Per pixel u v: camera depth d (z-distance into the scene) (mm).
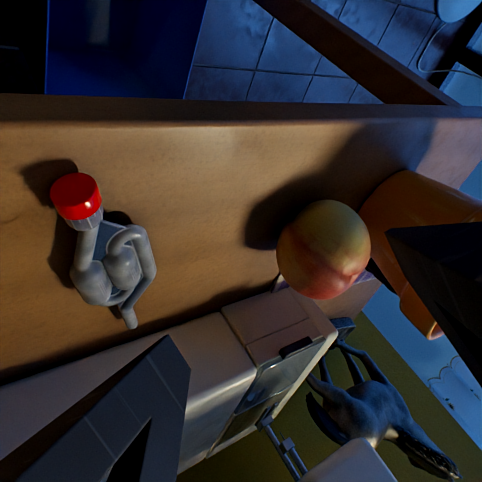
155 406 83
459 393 1912
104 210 251
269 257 414
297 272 349
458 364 1857
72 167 219
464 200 394
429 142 437
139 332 372
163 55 890
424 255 57
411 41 1592
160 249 307
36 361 316
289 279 361
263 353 402
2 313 263
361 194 432
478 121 470
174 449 83
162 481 77
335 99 1573
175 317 390
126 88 893
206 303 405
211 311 423
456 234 58
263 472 698
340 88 1546
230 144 273
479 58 1720
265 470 701
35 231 234
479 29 1710
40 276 259
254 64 1248
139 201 262
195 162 266
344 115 334
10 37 857
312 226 346
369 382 619
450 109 451
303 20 686
